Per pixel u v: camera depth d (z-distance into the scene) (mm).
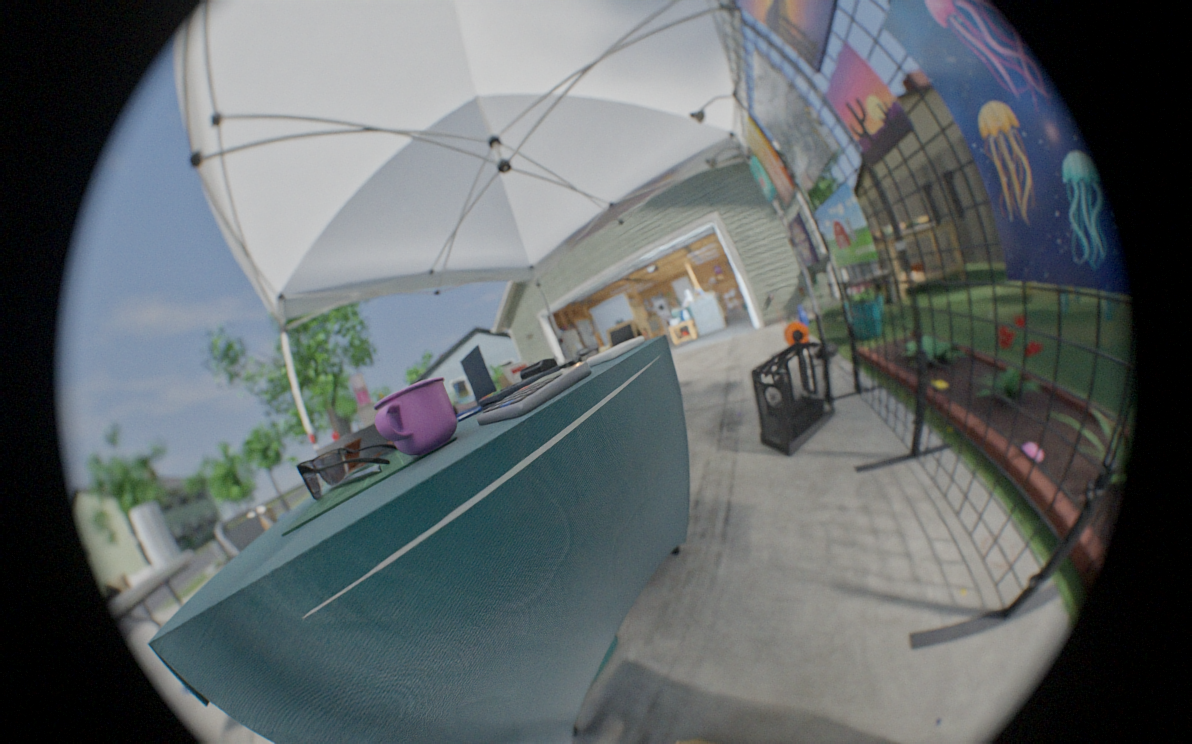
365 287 1314
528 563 163
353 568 64
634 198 1913
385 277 1461
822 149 351
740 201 2874
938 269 873
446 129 922
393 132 454
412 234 1345
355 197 809
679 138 1287
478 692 77
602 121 1165
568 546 206
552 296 5795
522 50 514
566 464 224
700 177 3047
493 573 135
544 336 6416
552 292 5762
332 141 371
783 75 251
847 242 503
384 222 1094
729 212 3057
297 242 619
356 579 62
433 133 615
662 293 11794
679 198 3412
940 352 446
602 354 417
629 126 1206
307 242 698
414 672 54
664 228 3794
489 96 877
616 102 1023
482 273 2307
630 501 320
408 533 99
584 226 2313
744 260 3236
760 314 3379
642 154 1452
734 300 9844
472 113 944
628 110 1082
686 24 325
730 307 10068
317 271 894
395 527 94
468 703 65
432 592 95
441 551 112
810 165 469
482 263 2246
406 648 62
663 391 452
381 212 1025
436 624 86
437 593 97
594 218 2217
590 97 985
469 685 76
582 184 1727
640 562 373
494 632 116
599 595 246
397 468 175
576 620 200
